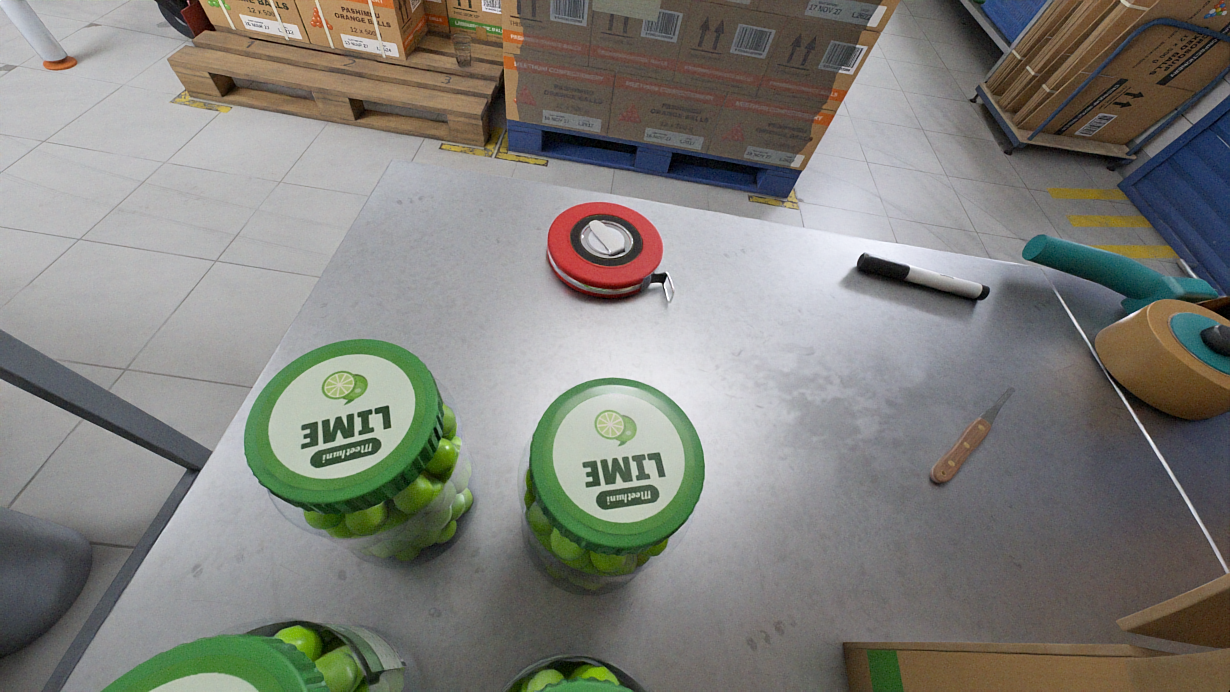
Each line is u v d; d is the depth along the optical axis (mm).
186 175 1634
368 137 1869
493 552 308
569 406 220
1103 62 2017
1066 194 2229
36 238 1416
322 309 398
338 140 1837
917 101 2610
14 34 1970
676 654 287
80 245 1419
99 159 1628
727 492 349
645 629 293
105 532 1013
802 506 349
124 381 1201
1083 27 2148
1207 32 1874
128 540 1009
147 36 2077
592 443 211
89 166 1604
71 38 2000
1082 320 500
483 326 407
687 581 311
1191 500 391
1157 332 426
